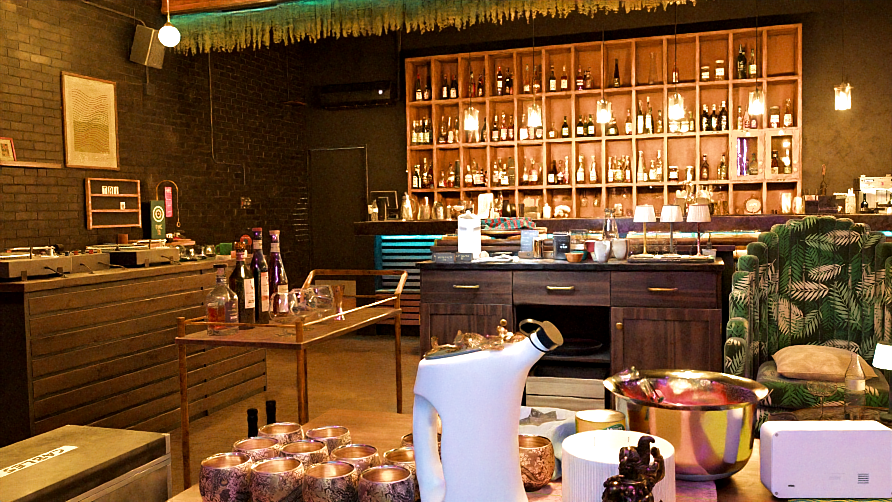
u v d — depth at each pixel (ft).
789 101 27.288
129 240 22.627
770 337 11.605
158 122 24.802
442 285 13.022
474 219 13.661
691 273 11.715
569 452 3.276
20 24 19.789
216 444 12.788
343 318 8.717
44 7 20.504
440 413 3.127
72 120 21.361
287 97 32.541
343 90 32.640
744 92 28.030
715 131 27.392
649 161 29.243
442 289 13.026
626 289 12.042
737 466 3.755
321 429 4.137
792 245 11.582
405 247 23.798
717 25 28.331
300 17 23.703
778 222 19.756
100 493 7.243
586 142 29.781
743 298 11.080
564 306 12.445
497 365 3.057
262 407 15.165
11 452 7.637
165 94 25.127
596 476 3.155
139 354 12.812
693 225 20.428
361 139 33.186
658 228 20.721
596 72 29.687
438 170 31.116
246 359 15.822
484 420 3.088
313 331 7.896
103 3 22.529
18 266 10.901
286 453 3.707
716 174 28.499
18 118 19.719
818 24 27.259
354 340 22.829
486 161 31.300
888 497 3.549
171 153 25.410
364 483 3.307
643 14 29.147
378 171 33.016
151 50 23.046
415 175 31.768
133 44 23.136
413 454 3.750
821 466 3.556
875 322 10.960
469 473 3.101
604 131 28.643
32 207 20.126
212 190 27.546
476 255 13.713
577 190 29.564
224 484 3.492
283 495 3.419
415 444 3.385
